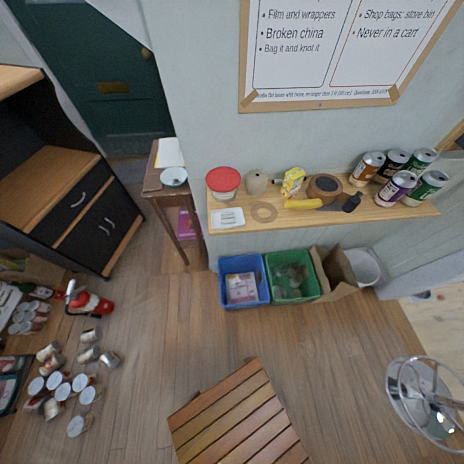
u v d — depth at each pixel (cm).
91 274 139.6
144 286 146.4
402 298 141.8
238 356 122.5
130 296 142.4
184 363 120.5
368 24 39.4
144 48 152.0
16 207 93.0
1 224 78.9
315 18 37.8
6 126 100.8
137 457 99.1
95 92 173.9
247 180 65.5
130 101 183.8
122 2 41.8
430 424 104.3
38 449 100.5
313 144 63.6
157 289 145.2
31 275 126.5
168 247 164.3
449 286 146.6
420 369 117.4
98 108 186.0
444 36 43.0
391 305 138.8
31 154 113.6
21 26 136.2
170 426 71.4
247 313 136.2
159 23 36.9
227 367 119.4
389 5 37.4
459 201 89.9
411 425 104.8
